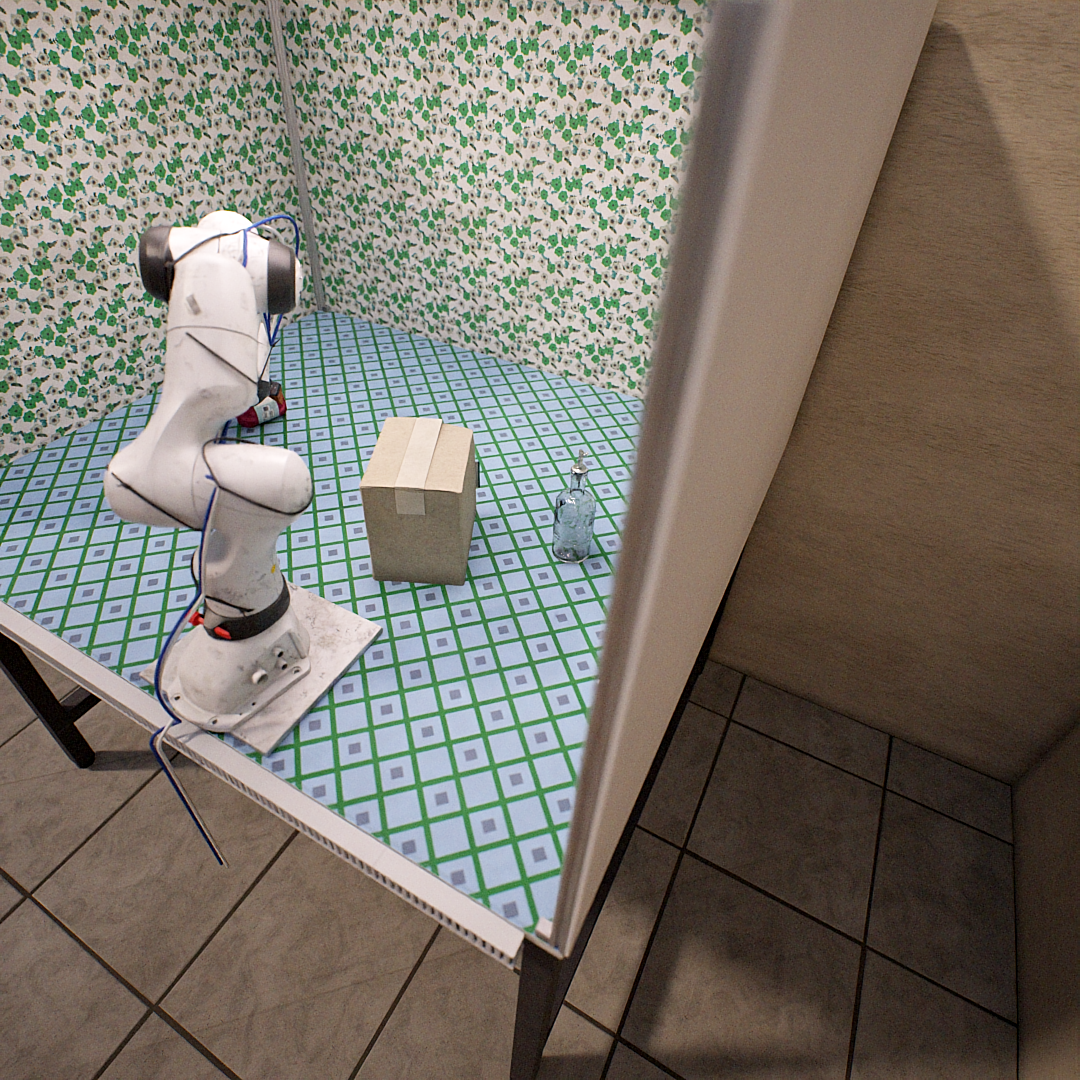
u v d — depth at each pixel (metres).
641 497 0.346
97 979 1.481
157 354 1.700
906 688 1.903
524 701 1.034
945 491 1.544
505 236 1.703
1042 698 1.711
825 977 1.528
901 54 0.726
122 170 1.476
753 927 1.605
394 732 0.985
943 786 1.901
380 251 1.924
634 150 1.438
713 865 1.716
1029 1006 1.450
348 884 1.653
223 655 0.954
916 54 1.024
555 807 0.904
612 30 1.334
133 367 1.653
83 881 1.637
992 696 1.779
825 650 1.972
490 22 1.437
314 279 2.087
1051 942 1.460
